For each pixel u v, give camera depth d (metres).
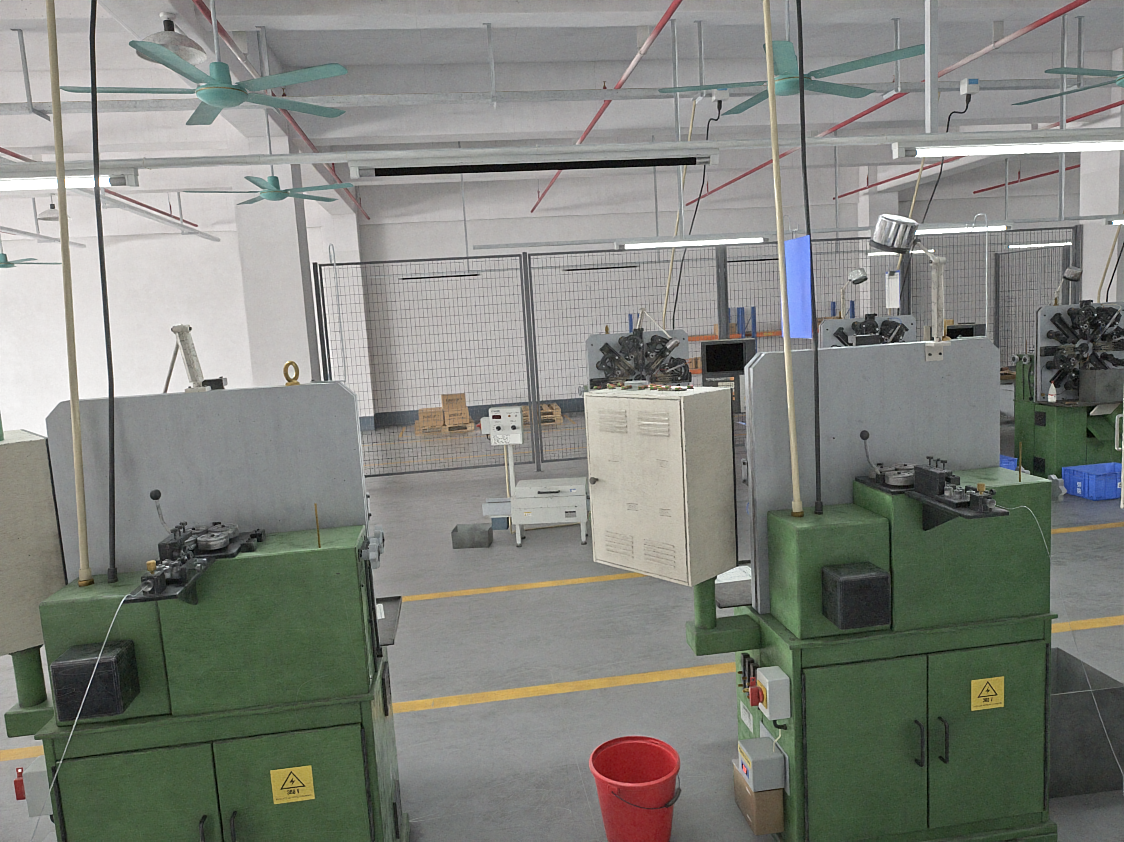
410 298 14.544
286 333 8.374
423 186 14.287
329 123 8.330
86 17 5.176
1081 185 10.042
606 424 2.689
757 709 2.716
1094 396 6.878
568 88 8.623
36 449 2.321
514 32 7.635
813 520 2.426
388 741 2.557
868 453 2.476
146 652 2.135
